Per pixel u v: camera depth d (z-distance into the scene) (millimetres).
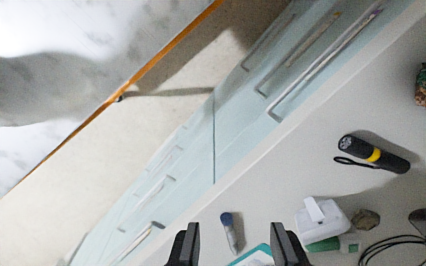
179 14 322
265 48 821
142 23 328
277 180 386
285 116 427
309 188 393
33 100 386
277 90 525
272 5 1043
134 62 354
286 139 348
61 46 345
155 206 744
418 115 327
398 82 305
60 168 1496
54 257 1935
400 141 347
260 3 1040
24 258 1943
